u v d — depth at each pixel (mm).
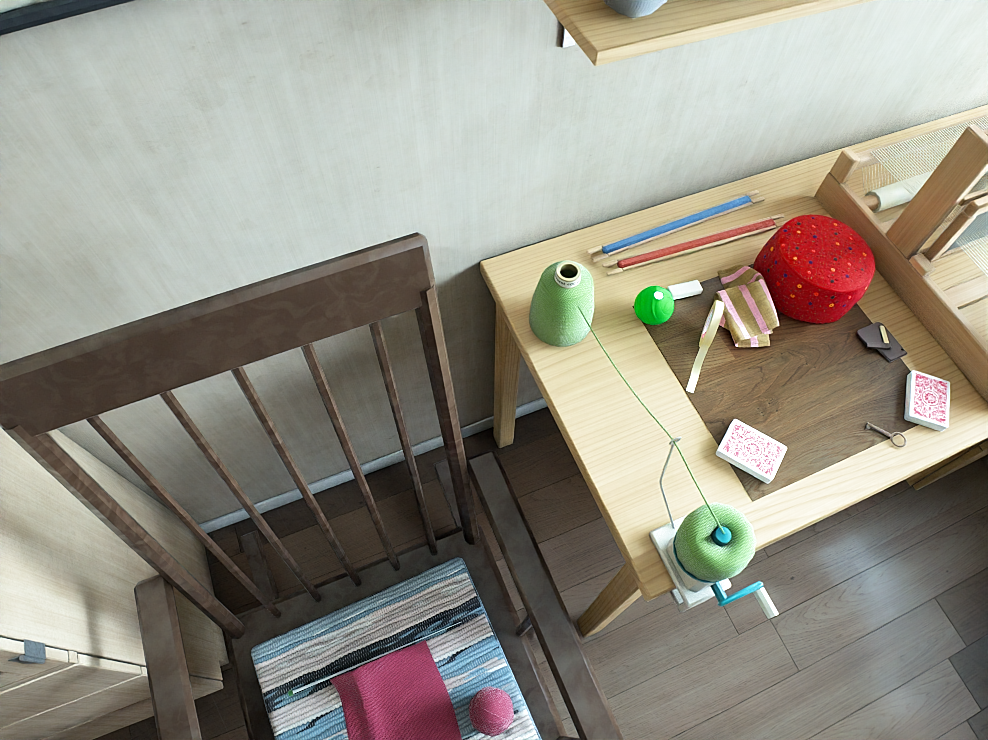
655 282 1143
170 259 883
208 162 783
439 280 1168
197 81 693
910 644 1534
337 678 1051
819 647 1532
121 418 1130
